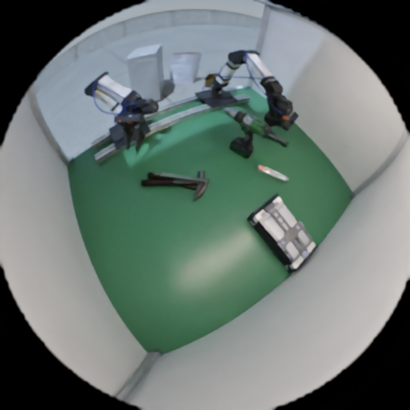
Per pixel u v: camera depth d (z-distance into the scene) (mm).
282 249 638
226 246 694
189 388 190
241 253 687
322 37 304
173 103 947
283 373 137
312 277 457
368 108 439
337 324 167
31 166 350
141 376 276
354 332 106
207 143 879
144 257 655
